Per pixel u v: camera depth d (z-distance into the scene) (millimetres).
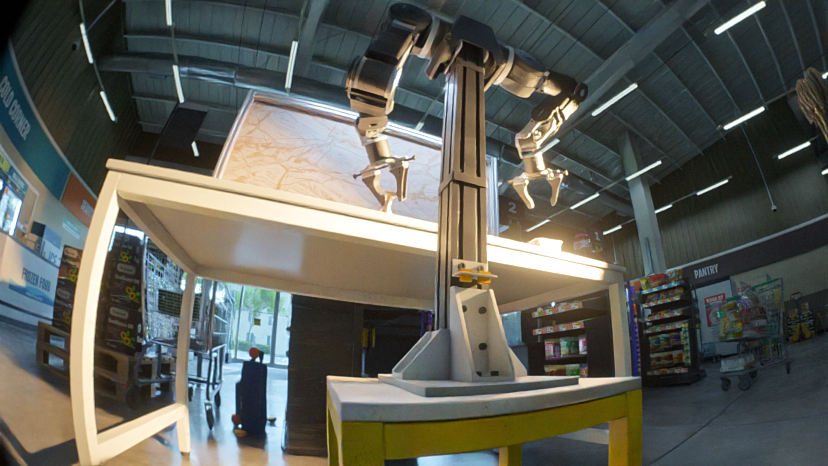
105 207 326
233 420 1347
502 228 4881
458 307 413
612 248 12934
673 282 3777
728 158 8829
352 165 1552
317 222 604
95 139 3302
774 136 7254
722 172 9027
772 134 7316
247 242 774
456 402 257
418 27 560
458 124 542
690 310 3722
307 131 1455
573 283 1254
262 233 718
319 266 997
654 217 8108
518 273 1095
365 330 1809
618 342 1034
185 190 453
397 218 695
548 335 3018
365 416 218
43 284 999
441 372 402
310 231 611
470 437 253
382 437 218
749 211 8075
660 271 7458
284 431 1411
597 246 5795
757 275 7578
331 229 617
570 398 314
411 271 1056
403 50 507
